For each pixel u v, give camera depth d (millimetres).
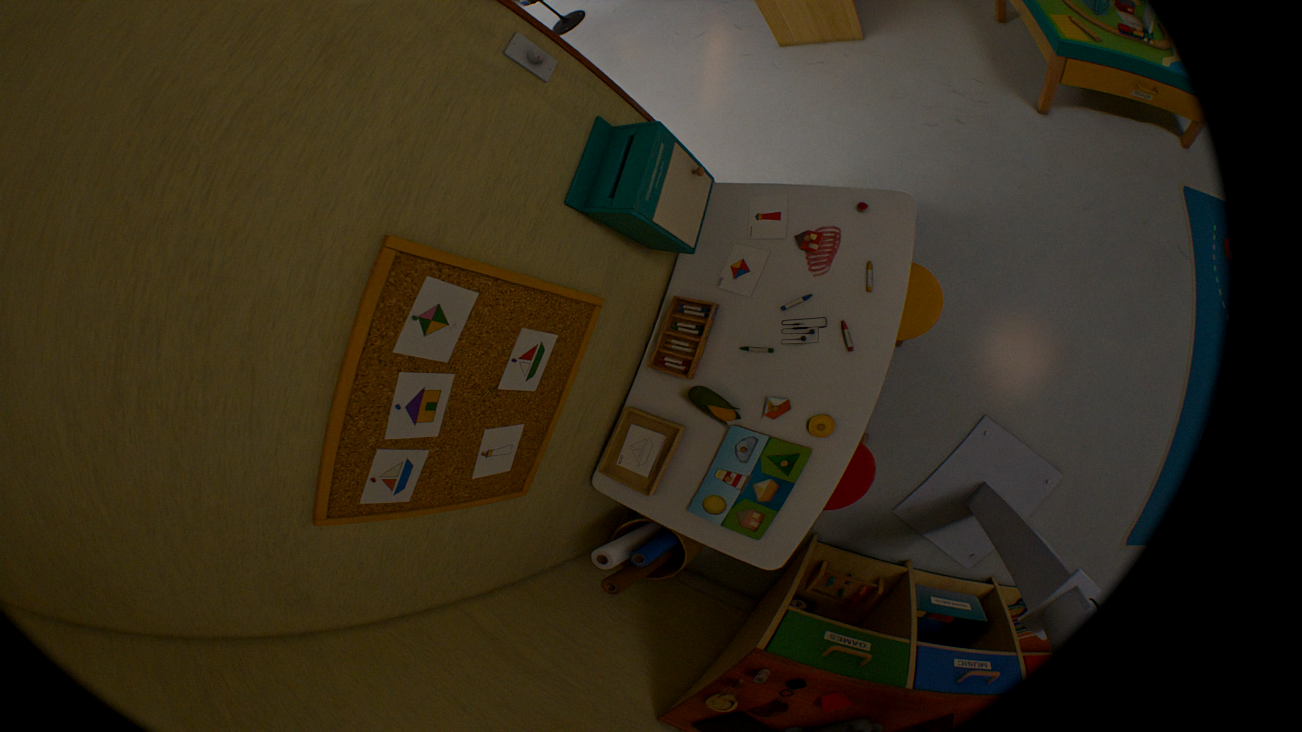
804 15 1245
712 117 1740
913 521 669
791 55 1489
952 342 824
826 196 828
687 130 1826
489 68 587
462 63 552
